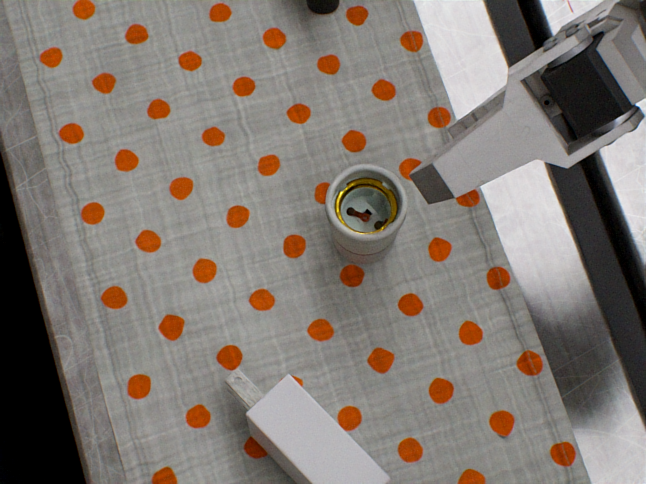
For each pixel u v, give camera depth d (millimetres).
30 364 1392
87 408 765
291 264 788
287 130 812
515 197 802
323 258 789
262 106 817
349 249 761
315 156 807
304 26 831
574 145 597
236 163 806
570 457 757
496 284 785
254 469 754
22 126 814
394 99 818
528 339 776
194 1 836
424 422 762
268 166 806
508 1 858
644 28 585
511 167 592
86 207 798
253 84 821
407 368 771
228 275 786
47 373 1459
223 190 801
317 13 829
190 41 829
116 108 816
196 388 767
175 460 756
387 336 776
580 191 822
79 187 802
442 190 602
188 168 805
